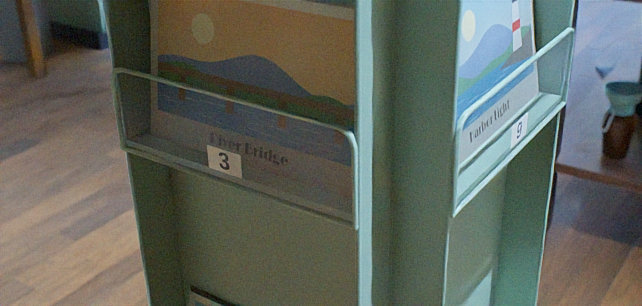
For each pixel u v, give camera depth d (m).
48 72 3.286
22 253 2.082
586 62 3.213
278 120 0.386
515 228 0.532
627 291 1.865
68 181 2.431
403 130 0.363
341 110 0.363
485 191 0.493
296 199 0.377
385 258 0.395
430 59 0.340
